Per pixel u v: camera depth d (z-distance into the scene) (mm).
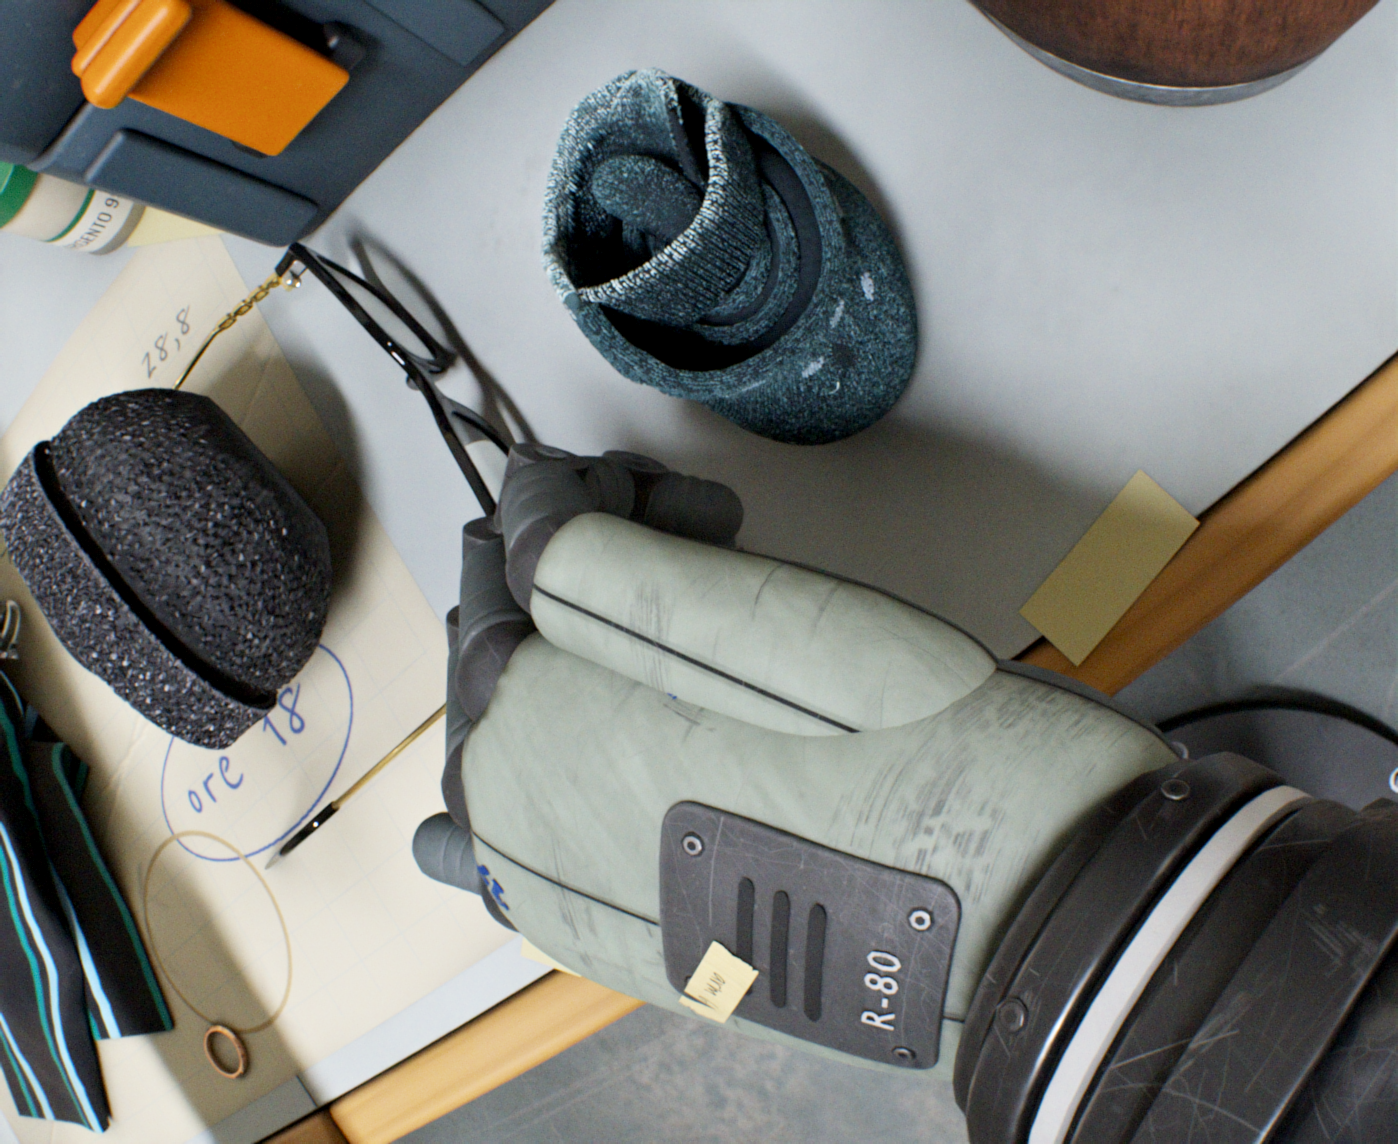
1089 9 184
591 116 196
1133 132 246
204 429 262
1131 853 109
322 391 327
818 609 139
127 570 242
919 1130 1161
